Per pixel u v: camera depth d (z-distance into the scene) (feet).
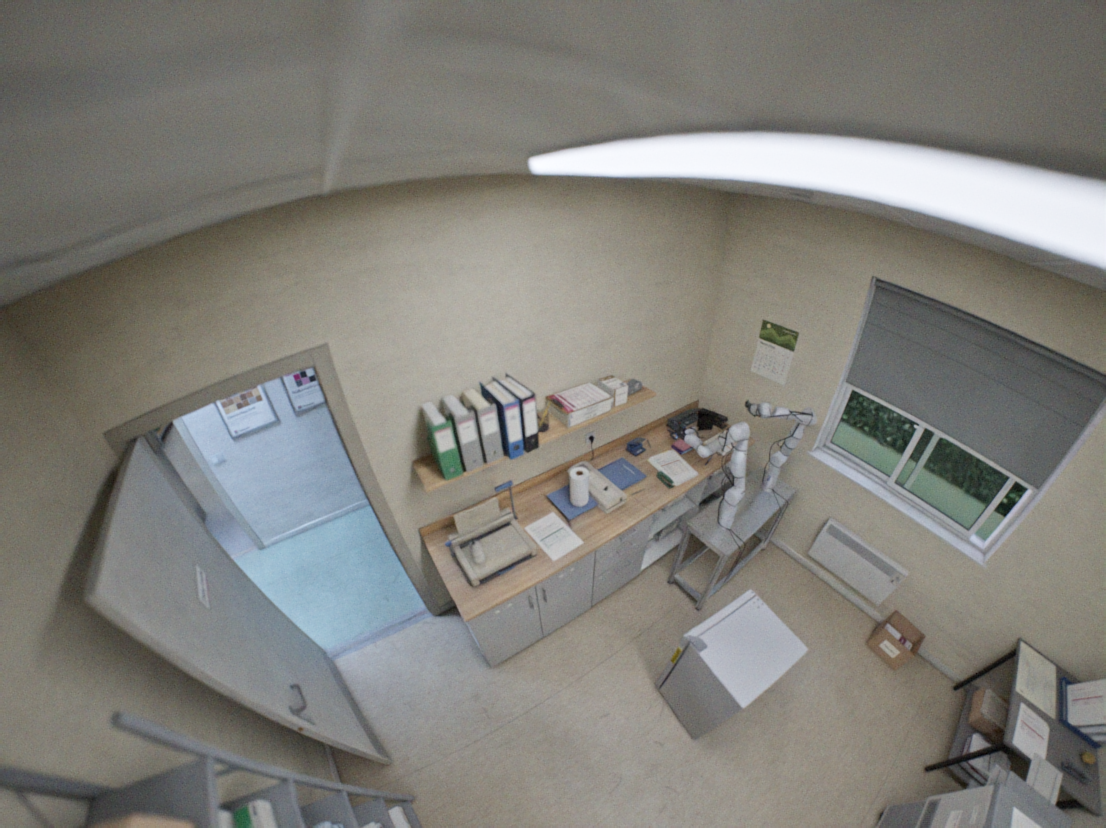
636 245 6.511
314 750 4.692
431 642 7.600
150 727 1.223
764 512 7.663
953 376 4.731
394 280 4.444
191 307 2.964
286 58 0.416
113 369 2.538
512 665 7.240
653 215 6.370
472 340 5.595
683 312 8.257
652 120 1.377
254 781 2.792
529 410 5.630
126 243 1.593
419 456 6.006
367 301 4.361
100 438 2.642
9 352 1.489
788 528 9.154
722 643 4.962
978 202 0.715
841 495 7.501
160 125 0.447
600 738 5.890
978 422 4.488
